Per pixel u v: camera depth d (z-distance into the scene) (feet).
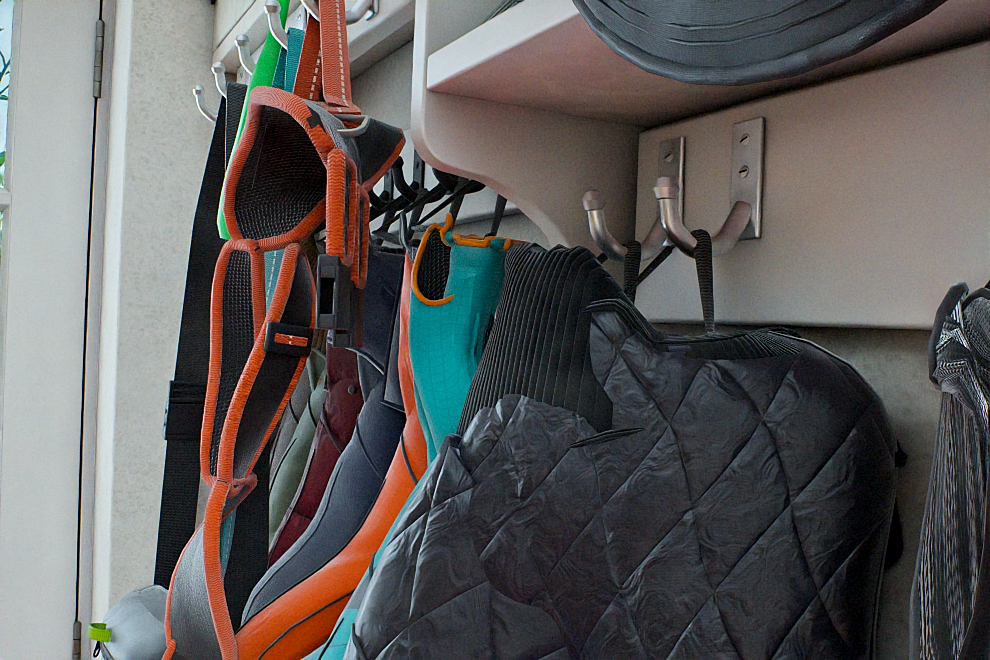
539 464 1.339
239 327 2.203
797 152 1.404
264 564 2.521
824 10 0.777
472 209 2.386
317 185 2.094
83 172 3.910
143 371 3.354
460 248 1.889
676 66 0.960
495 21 1.373
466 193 2.229
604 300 1.357
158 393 3.381
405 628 1.380
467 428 1.449
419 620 1.375
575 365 1.351
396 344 2.241
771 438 1.205
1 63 3.803
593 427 1.316
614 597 1.262
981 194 1.129
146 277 3.353
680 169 1.635
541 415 1.360
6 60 3.812
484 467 1.390
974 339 0.882
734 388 1.243
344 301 1.650
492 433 1.397
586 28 1.231
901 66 1.240
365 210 1.833
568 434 1.331
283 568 2.352
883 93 1.265
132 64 3.313
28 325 3.820
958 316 0.896
